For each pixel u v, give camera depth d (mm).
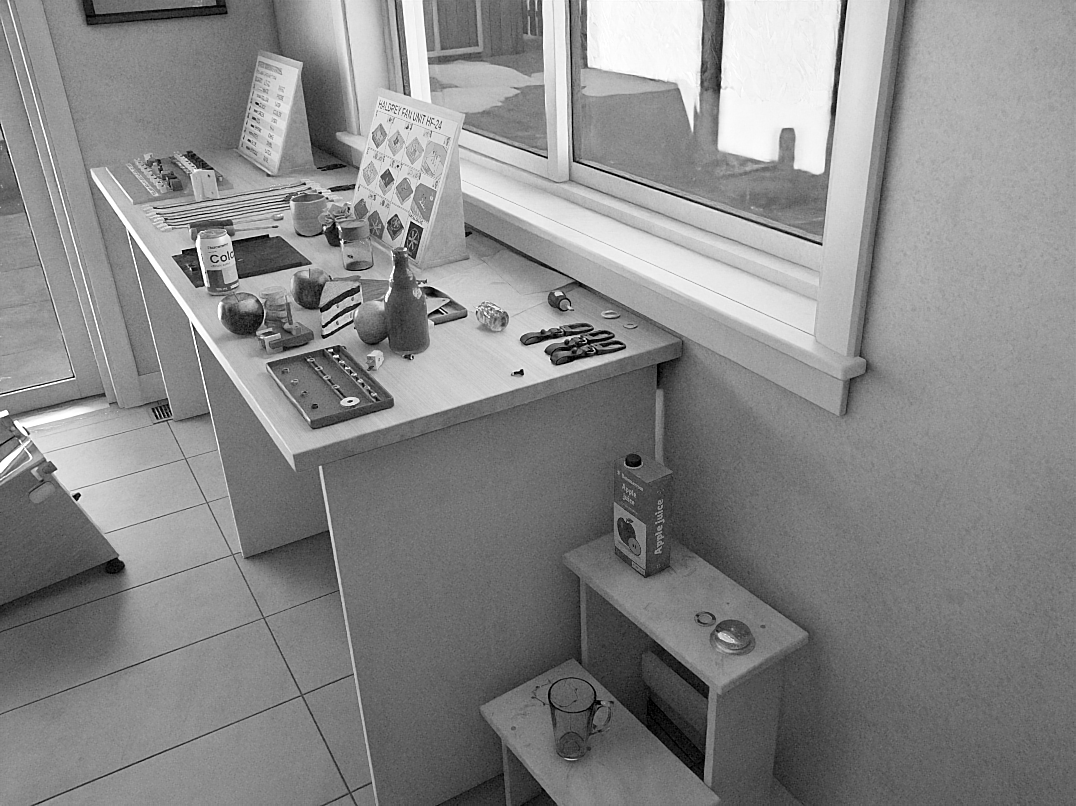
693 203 1697
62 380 3345
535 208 1941
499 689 1755
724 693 1420
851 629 1404
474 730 1763
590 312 1708
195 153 3152
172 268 2026
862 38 1093
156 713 2028
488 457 1532
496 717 1651
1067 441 1016
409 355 1547
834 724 1500
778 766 1671
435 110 1925
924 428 1183
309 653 2177
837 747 1508
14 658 2201
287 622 2278
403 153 2029
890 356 1200
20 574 2325
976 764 1255
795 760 1620
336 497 1412
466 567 1598
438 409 1390
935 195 1080
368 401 1413
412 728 1678
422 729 1692
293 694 2063
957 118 1030
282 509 2521
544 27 1906
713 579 1577
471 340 1615
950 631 1234
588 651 1729
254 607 2333
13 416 3301
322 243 2145
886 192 1139
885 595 1322
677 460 1697
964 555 1180
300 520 2562
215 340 1658
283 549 2547
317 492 2556
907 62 1066
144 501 2790
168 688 2094
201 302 1832
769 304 1420
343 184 2630
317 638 2222
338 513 1425
